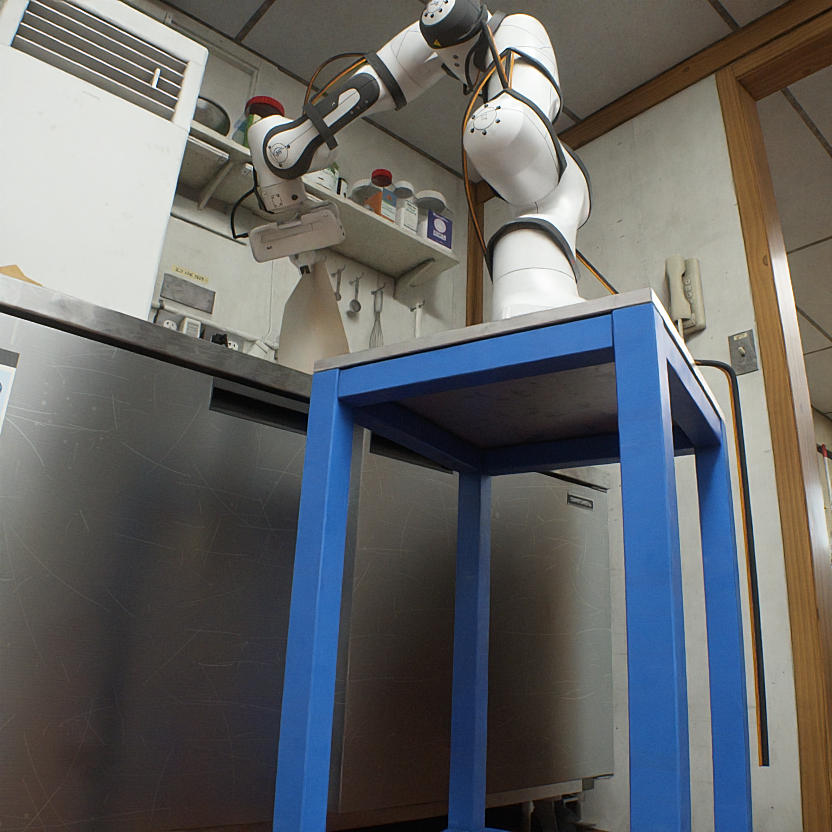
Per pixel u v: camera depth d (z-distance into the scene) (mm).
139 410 951
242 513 1022
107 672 844
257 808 930
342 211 2031
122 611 875
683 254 1990
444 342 720
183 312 1819
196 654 927
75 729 802
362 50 2162
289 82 2274
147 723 861
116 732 833
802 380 1721
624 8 1962
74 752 795
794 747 1436
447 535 1285
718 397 1798
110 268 1134
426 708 1164
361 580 1136
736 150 1918
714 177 1969
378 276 2351
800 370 1728
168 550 935
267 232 1438
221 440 1025
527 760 1292
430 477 1289
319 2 1991
